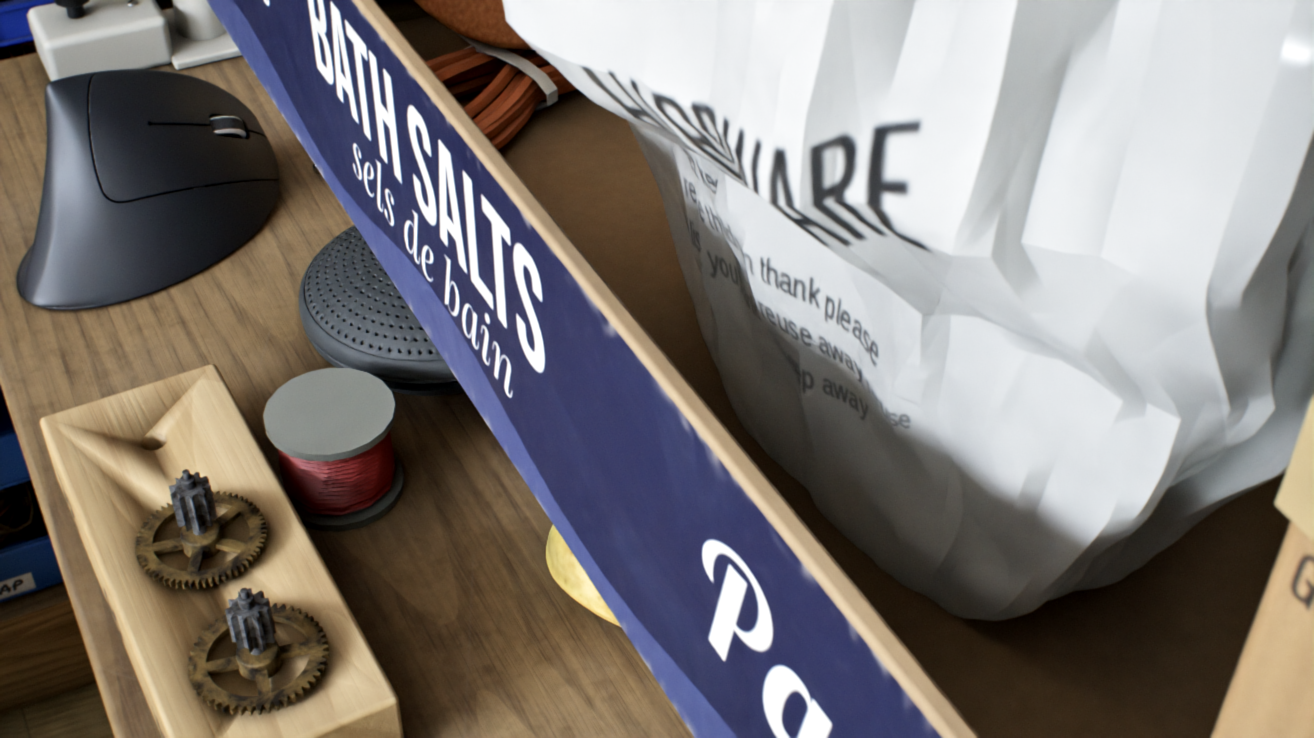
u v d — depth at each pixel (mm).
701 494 305
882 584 378
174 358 633
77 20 778
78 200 653
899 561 366
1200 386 256
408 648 526
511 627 533
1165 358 252
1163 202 232
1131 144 233
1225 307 235
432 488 581
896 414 315
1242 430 274
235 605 465
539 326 361
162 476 541
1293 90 213
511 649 526
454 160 381
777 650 294
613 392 331
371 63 420
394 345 588
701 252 377
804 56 233
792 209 251
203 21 801
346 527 564
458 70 523
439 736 500
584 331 336
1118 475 284
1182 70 223
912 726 255
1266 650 204
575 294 334
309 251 685
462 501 576
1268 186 222
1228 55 217
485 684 515
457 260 403
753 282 334
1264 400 265
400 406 613
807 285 323
